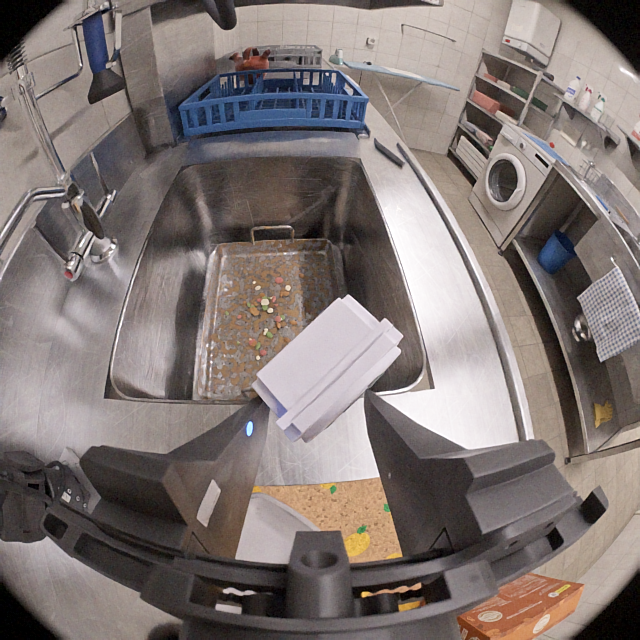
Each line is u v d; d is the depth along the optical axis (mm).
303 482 235
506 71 1312
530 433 248
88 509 174
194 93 546
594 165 921
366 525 211
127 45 250
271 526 201
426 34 1210
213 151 515
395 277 386
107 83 191
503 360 304
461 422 269
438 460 55
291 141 543
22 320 212
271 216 645
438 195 454
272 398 102
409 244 393
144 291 369
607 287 725
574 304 1281
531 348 1322
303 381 98
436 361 304
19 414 184
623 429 797
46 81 130
